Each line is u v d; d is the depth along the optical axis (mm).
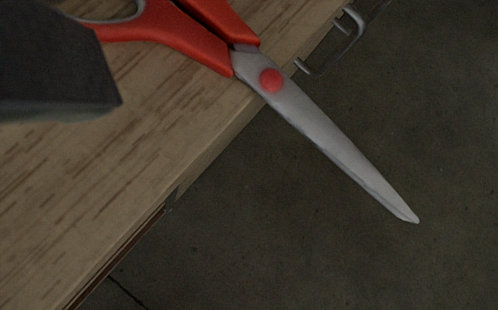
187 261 989
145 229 858
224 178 1054
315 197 1107
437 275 1150
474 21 1382
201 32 163
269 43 182
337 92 1192
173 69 169
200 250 1002
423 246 1158
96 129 156
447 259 1169
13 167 146
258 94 171
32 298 139
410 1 1331
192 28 163
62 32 64
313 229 1086
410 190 1185
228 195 1048
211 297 986
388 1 415
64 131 153
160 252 978
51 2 80
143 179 156
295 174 1106
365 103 1208
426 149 1228
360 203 1137
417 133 1232
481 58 1356
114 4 168
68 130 153
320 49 1208
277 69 172
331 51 1216
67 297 148
